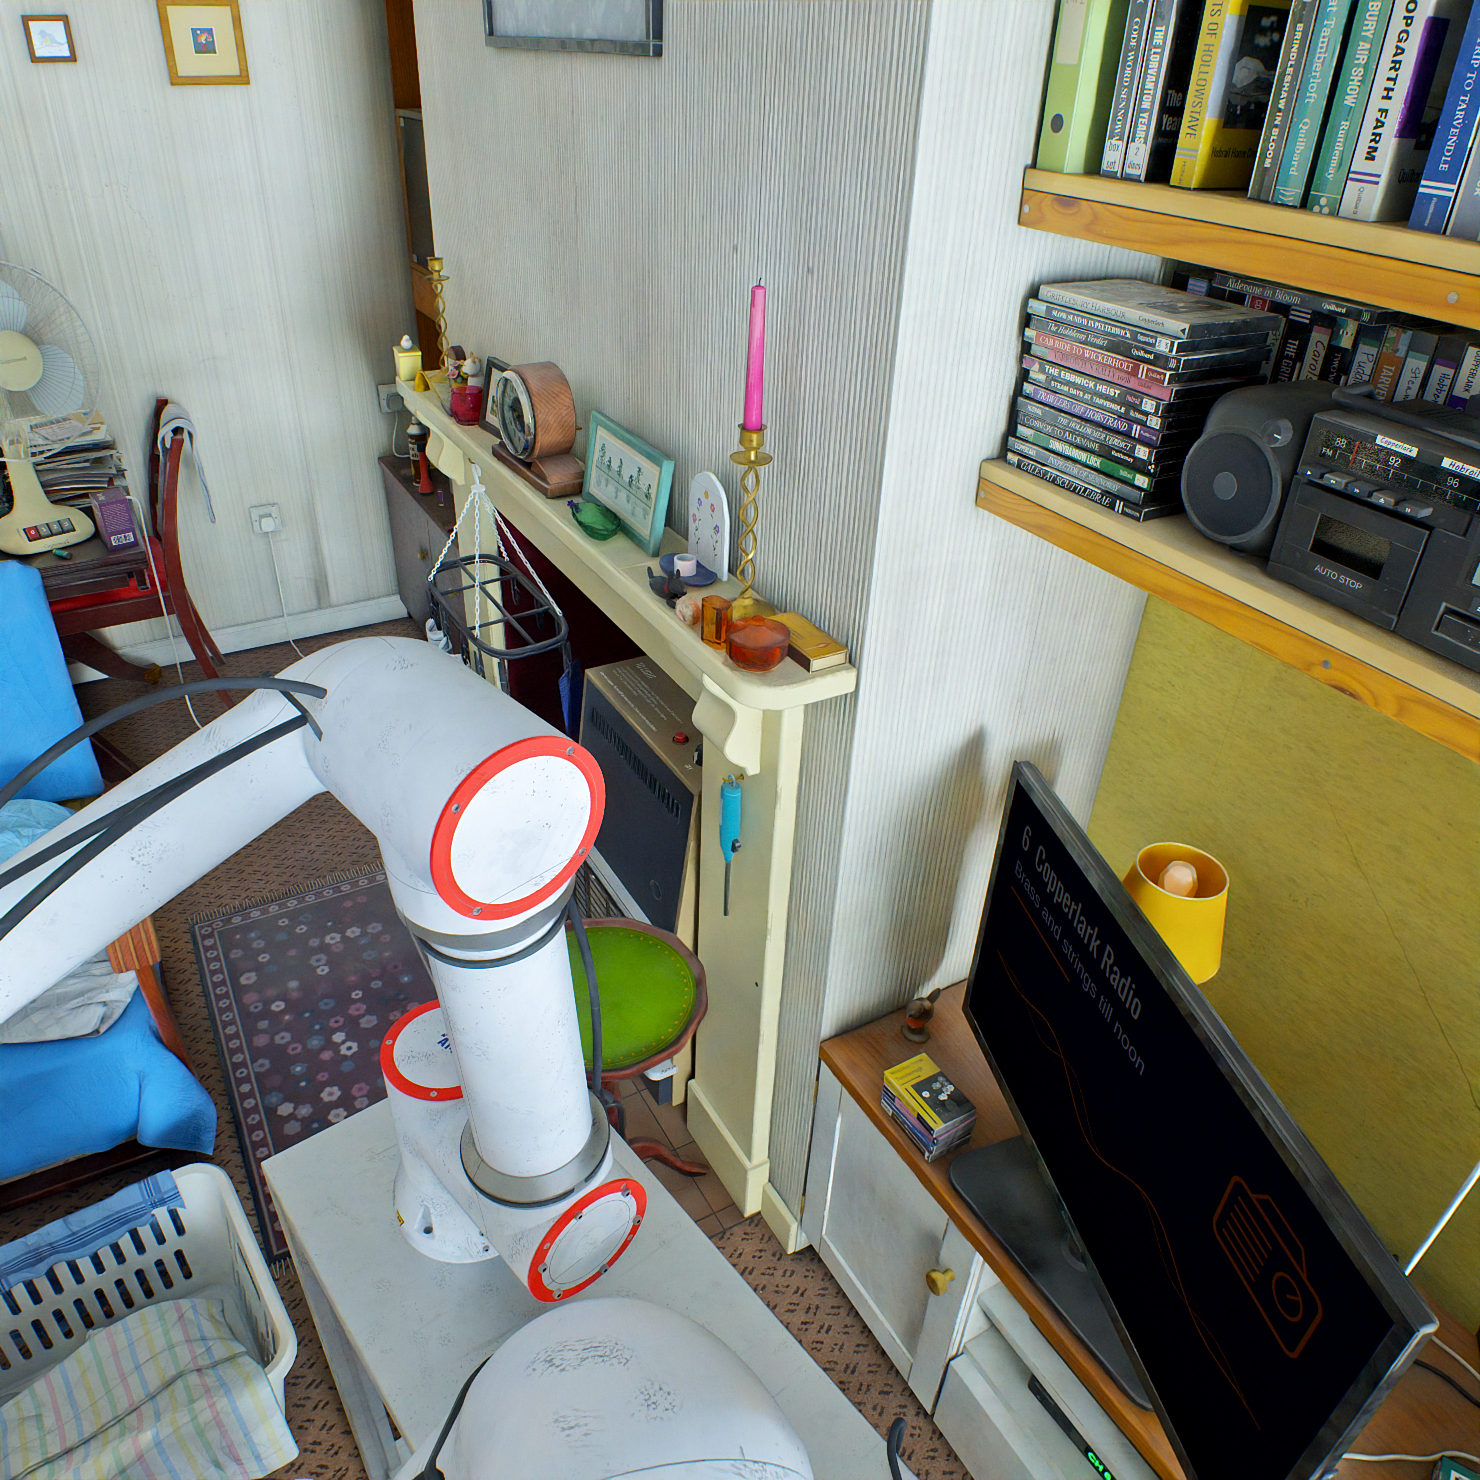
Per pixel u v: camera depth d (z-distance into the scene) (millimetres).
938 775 1426
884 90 991
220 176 2945
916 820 1449
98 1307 1664
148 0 2675
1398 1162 1325
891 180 1014
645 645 1712
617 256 1547
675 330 1451
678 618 1357
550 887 658
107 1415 1462
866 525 1185
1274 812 1370
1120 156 969
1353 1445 1124
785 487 1309
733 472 1409
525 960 693
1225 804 1435
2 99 2626
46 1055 1712
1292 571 926
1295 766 1327
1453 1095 1240
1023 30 966
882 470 1137
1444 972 1217
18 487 2417
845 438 1180
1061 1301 1244
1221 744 1417
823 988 1541
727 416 1388
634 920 1791
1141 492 1044
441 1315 963
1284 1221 883
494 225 1941
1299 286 832
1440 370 961
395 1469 1421
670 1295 988
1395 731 1203
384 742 621
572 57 1518
